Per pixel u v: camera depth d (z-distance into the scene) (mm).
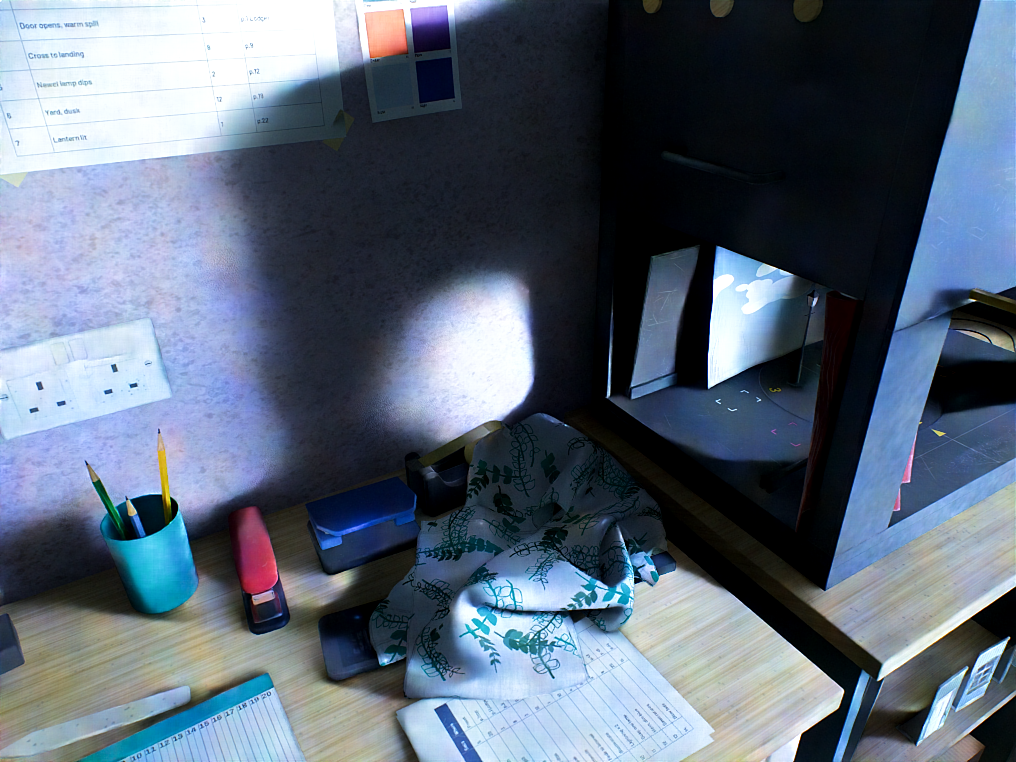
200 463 789
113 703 622
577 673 621
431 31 719
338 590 730
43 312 652
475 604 671
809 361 1029
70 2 571
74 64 588
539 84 806
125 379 703
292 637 680
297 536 801
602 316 913
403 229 796
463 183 809
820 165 592
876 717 1035
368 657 647
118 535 708
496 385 955
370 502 760
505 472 835
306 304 775
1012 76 513
